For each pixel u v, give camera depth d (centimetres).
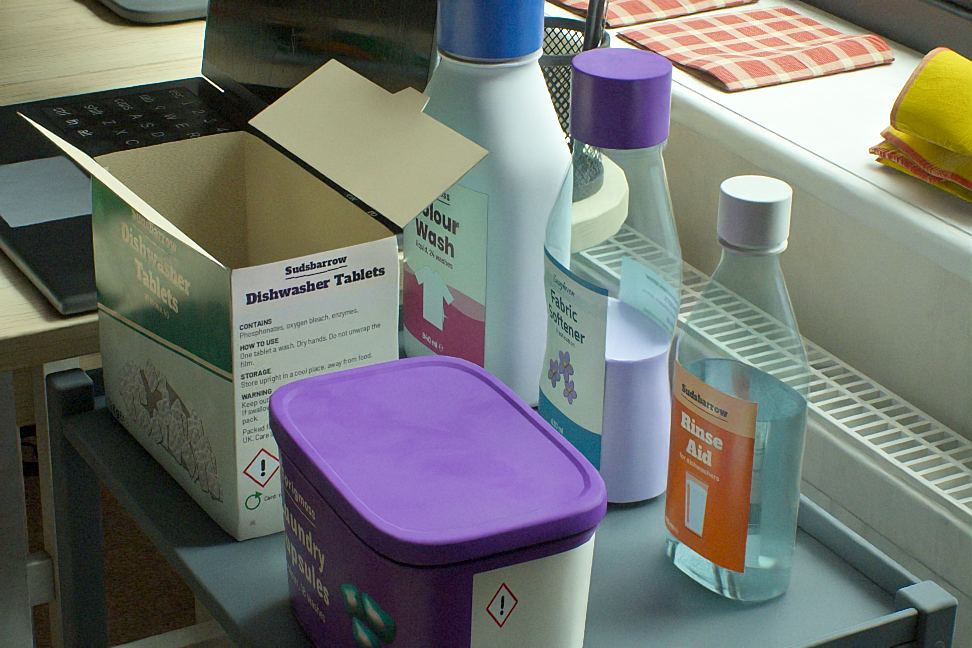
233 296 104.4
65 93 155.7
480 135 117.6
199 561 108.5
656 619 104.5
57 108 148.9
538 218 118.6
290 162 117.3
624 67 107.5
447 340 123.6
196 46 165.9
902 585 105.9
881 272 144.7
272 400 101.0
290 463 98.8
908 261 142.1
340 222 113.6
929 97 140.1
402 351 130.4
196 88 153.5
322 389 102.4
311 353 107.8
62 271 124.8
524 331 121.1
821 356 145.5
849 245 147.2
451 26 117.1
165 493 114.5
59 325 121.4
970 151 137.1
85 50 164.4
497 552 91.2
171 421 114.2
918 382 143.6
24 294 124.9
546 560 93.2
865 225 145.3
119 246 115.4
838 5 175.7
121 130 145.4
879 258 144.6
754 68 160.8
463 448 97.4
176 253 108.8
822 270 150.4
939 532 128.4
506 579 92.6
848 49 164.2
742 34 170.0
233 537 110.6
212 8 153.5
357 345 109.1
